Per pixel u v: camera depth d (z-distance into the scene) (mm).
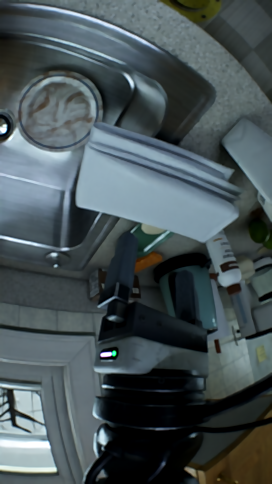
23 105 253
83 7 69
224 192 254
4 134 301
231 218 264
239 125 199
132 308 98
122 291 107
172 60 134
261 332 546
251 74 700
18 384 327
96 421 324
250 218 411
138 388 70
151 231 378
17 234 353
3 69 180
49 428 295
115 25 94
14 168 383
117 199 257
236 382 635
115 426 63
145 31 105
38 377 382
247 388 56
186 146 240
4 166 369
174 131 216
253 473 119
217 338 550
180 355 96
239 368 694
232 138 209
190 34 107
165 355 89
